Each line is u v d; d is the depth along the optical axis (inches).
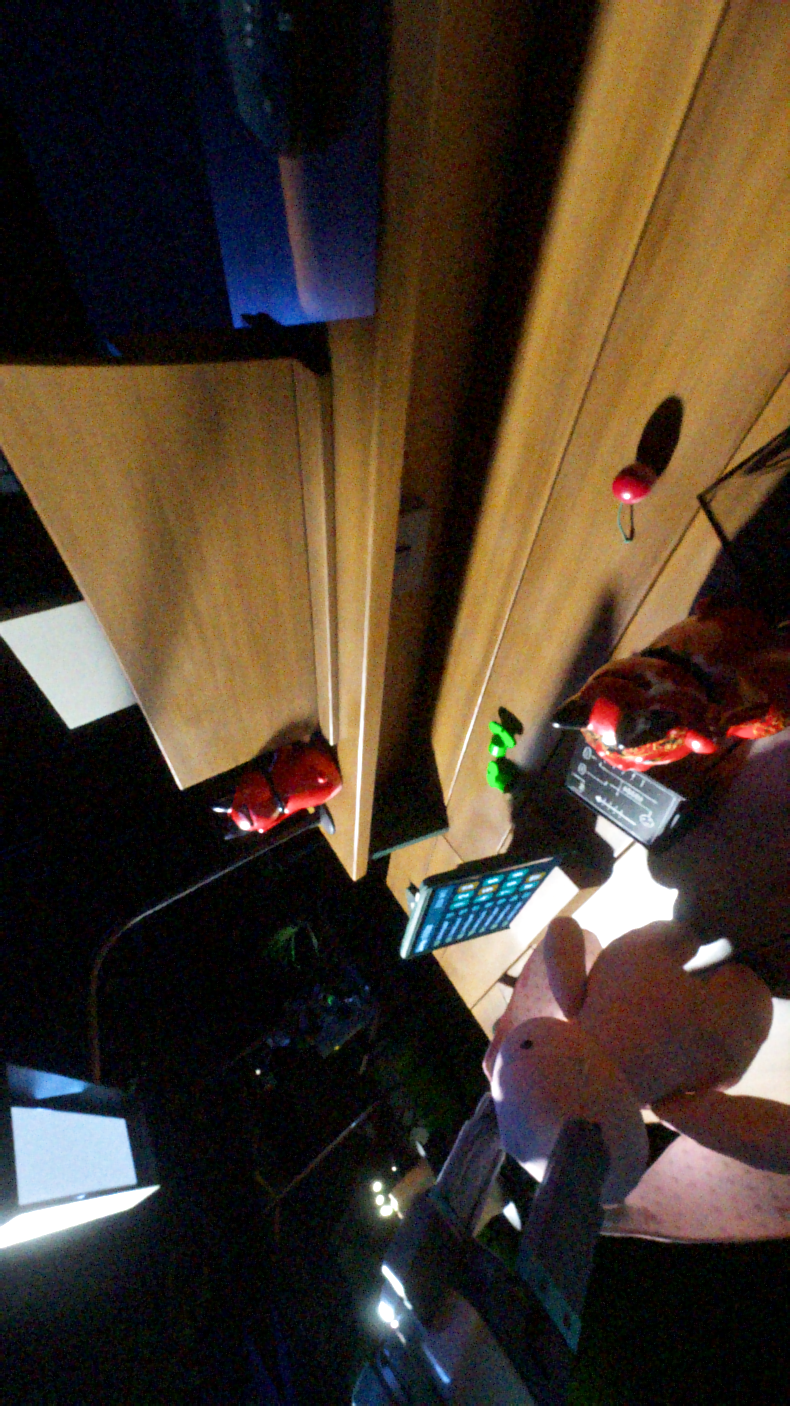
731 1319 104.84
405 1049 282.27
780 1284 87.75
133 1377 247.63
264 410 12.27
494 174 13.67
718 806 15.51
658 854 16.00
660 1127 96.35
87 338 210.87
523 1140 13.81
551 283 13.83
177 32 87.83
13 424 10.16
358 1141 521.39
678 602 13.97
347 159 9.09
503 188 13.97
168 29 89.49
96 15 106.53
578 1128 12.72
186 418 11.51
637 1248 126.68
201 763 19.38
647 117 11.47
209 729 18.35
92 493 11.46
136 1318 263.64
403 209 9.00
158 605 13.98
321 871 168.94
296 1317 170.28
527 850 21.46
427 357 15.41
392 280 9.50
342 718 20.30
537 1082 14.02
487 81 12.59
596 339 13.34
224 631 15.76
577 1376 221.34
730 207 10.81
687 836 16.88
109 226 143.98
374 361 10.26
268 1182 228.80
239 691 17.89
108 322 182.38
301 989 141.00
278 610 16.41
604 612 15.94
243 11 9.11
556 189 13.13
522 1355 10.82
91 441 10.88
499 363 15.81
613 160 12.08
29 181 185.06
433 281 14.23
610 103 11.90
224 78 10.06
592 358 13.56
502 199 14.11
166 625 14.52
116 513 11.95
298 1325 173.11
